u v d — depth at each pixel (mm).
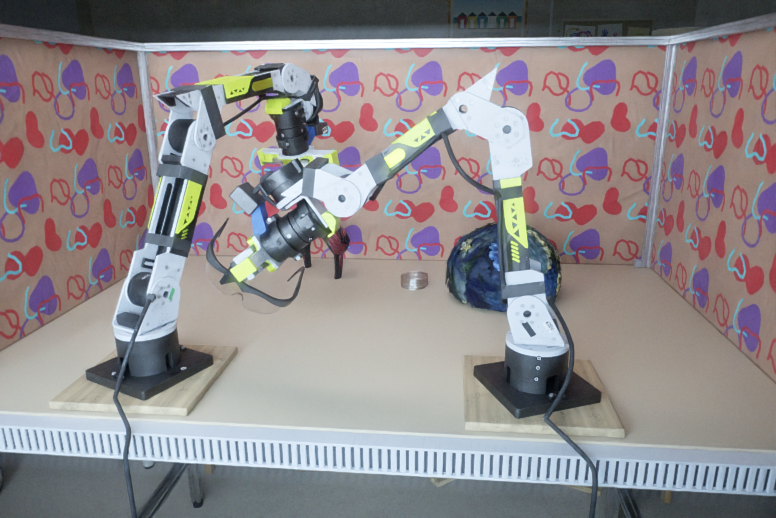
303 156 1194
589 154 1500
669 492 1888
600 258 1573
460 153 1532
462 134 1518
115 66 1427
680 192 1357
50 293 1211
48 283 1205
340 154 1563
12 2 5301
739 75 1088
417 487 1985
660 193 1486
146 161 1584
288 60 1508
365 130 1539
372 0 6100
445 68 1476
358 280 1462
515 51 1449
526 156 788
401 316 1232
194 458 833
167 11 6352
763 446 781
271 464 821
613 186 1517
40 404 897
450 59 1469
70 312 1265
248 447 816
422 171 1555
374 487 1986
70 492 1968
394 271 1531
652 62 1425
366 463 804
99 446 841
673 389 930
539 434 813
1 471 1959
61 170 1237
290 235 875
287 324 1194
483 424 817
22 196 1125
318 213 868
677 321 1197
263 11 6246
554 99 1471
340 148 1559
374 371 995
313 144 1563
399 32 6160
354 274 1509
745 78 1066
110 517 1853
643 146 1482
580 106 1470
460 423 840
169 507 1896
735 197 1094
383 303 1306
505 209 807
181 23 6372
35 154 1158
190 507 1896
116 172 1442
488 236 1269
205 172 976
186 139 939
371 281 1454
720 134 1161
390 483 2006
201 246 1677
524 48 1445
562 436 783
